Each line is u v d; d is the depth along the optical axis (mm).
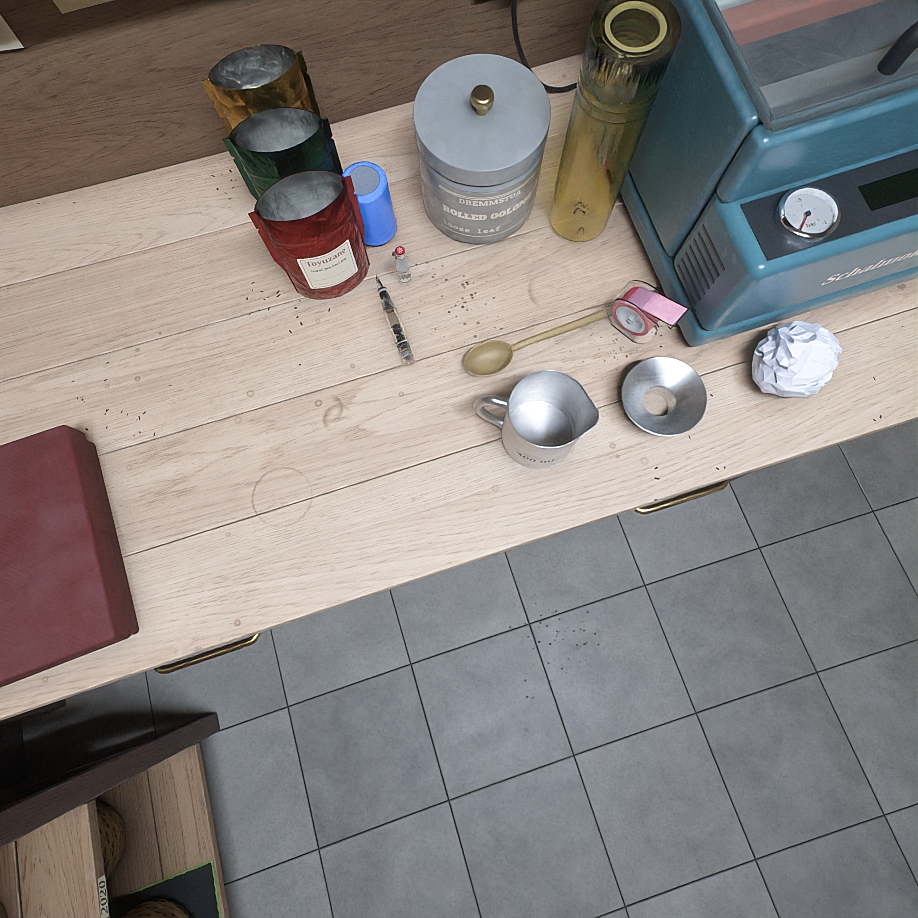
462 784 1347
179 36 613
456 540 635
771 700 1384
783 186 535
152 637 614
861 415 664
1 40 569
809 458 1522
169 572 630
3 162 685
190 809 1225
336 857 1315
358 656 1416
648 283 707
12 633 564
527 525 638
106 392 680
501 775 1350
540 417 663
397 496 647
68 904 874
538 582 1453
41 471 602
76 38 588
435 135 608
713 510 1492
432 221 725
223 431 668
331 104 739
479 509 643
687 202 582
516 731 1372
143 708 1394
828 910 1286
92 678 605
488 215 667
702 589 1446
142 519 644
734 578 1451
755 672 1399
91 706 1397
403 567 628
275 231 577
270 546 635
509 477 651
